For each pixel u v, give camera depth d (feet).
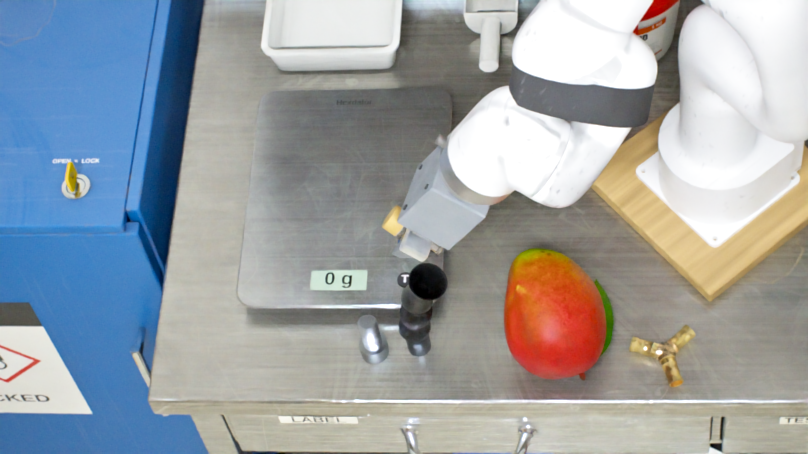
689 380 6.503
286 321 6.788
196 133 7.246
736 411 6.496
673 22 7.047
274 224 6.899
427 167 5.948
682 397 6.473
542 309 6.310
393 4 7.439
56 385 7.987
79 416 8.243
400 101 7.116
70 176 6.849
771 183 6.643
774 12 5.315
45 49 7.283
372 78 7.289
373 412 6.654
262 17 7.497
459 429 6.857
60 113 7.119
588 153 5.507
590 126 5.495
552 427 6.801
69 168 6.841
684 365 6.534
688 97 6.282
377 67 7.274
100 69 7.204
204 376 6.709
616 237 6.820
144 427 8.298
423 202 5.831
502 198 5.738
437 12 7.418
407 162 6.975
